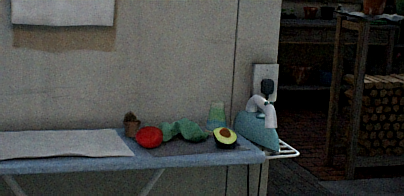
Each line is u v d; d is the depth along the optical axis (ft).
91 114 6.783
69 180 6.849
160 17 6.805
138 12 6.725
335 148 15.621
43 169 5.603
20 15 6.122
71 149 6.004
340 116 20.692
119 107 6.859
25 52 6.461
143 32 6.781
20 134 6.349
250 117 6.887
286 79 21.918
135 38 6.768
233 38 7.095
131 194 7.088
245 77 7.227
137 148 6.181
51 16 6.180
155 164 5.904
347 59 22.100
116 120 6.877
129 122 6.449
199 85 7.081
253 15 7.113
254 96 6.944
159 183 7.162
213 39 7.028
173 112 7.051
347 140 15.510
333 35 20.534
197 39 6.973
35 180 6.740
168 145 6.302
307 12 21.557
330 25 20.337
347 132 15.627
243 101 7.276
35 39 6.466
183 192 7.270
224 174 7.379
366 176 15.080
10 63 6.439
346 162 14.806
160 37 6.846
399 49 23.507
